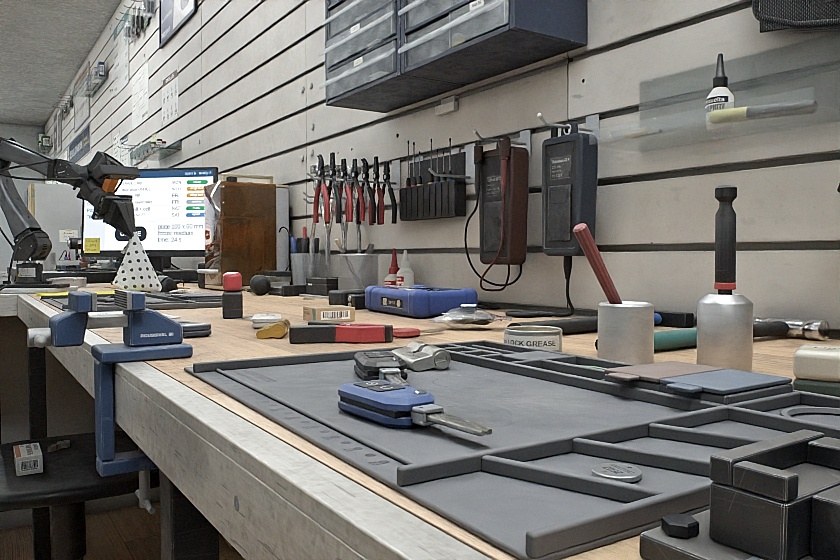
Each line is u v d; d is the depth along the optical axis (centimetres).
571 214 101.7
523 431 35.9
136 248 179.2
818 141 78.6
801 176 80.4
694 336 69.7
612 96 103.6
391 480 28.1
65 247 437.3
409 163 150.5
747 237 86.2
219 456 37.0
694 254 92.5
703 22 90.6
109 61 447.8
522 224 114.1
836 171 77.0
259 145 225.0
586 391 46.5
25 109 710.9
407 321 100.9
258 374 53.3
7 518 232.8
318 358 59.7
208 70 269.6
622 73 102.0
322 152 186.2
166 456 46.8
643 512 23.1
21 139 791.0
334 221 181.0
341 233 177.8
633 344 59.1
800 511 19.1
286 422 37.9
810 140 79.4
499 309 123.6
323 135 185.5
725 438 32.4
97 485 123.8
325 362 59.7
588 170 100.7
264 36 220.0
